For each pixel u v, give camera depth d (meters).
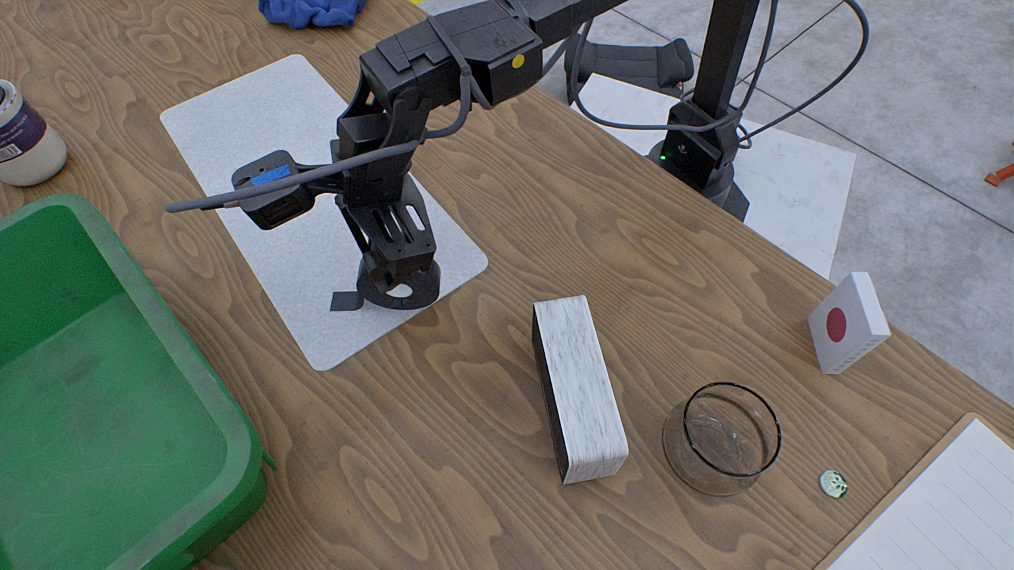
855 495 0.478
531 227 0.642
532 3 0.387
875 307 0.475
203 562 0.456
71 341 0.564
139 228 0.649
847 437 0.506
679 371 0.543
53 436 0.510
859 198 1.719
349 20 0.844
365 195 0.427
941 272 1.568
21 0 0.922
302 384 0.541
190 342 0.430
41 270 0.526
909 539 0.455
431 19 0.376
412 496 0.483
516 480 0.490
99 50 0.840
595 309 0.582
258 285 0.604
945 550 0.450
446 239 0.631
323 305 0.586
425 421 0.520
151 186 0.685
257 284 0.604
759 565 0.450
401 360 0.553
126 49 0.840
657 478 0.489
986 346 1.441
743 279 0.600
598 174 0.685
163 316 0.435
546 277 0.604
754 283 0.597
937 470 0.484
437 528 0.469
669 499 0.479
